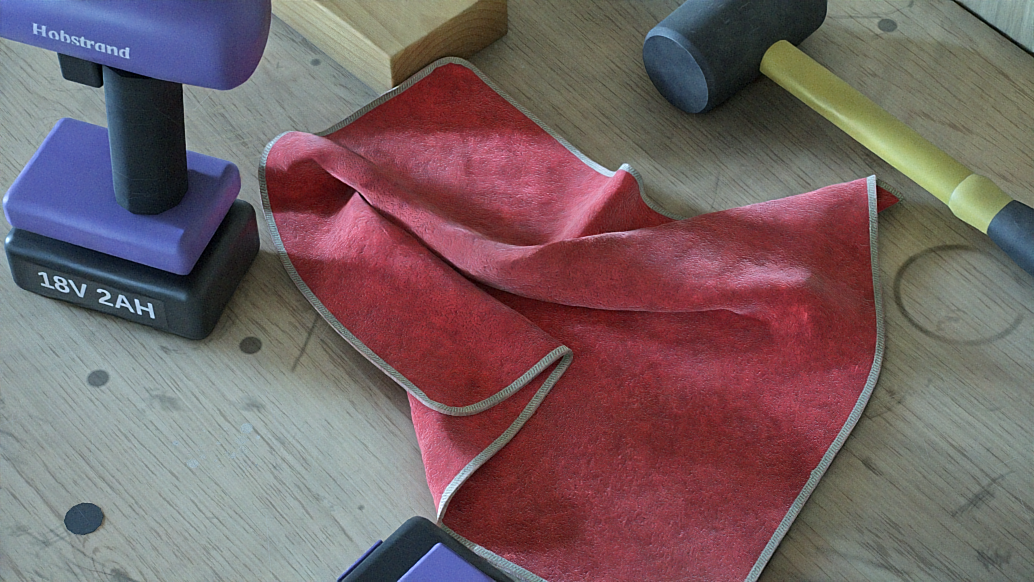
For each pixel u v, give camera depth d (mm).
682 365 1122
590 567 1044
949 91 1254
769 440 1090
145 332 1146
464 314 1131
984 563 1046
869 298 1149
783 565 1047
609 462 1083
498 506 1067
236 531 1064
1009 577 1041
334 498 1076
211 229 1115
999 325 1141
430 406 1092
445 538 1013
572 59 1275
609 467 1081
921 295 1155
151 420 1109
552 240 1171
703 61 1204
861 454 1089
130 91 1036
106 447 1098
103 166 1127
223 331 1146
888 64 1269
